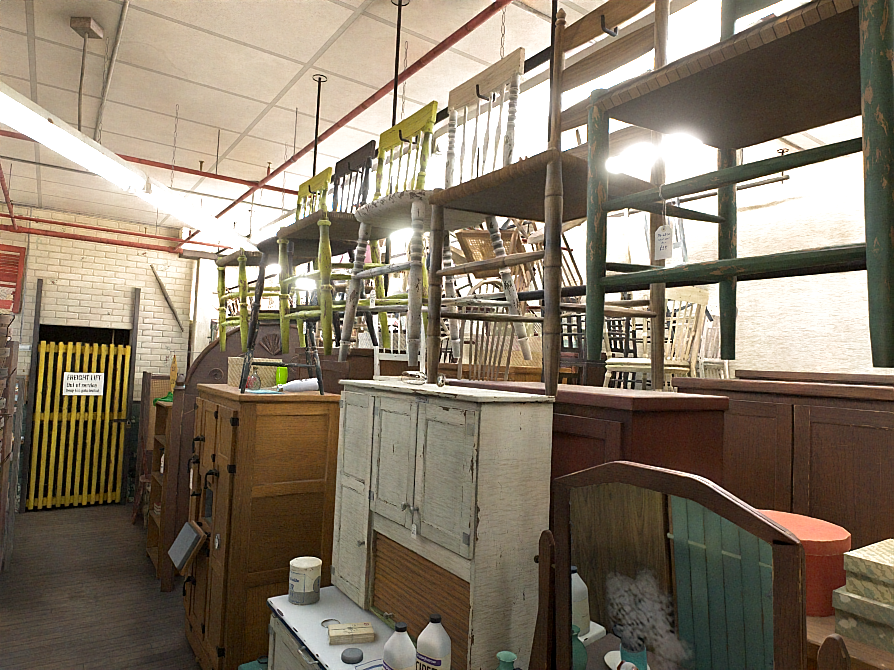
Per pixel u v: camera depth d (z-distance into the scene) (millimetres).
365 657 2021
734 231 1125
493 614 1869
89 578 4653
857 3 653
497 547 1883
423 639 1806
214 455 3312
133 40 2892
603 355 5365
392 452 2278
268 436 3105
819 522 1761
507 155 1663
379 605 2340
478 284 2876
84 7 2624
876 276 623
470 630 1825
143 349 7115
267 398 3081
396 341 3716
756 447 2515
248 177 5072
